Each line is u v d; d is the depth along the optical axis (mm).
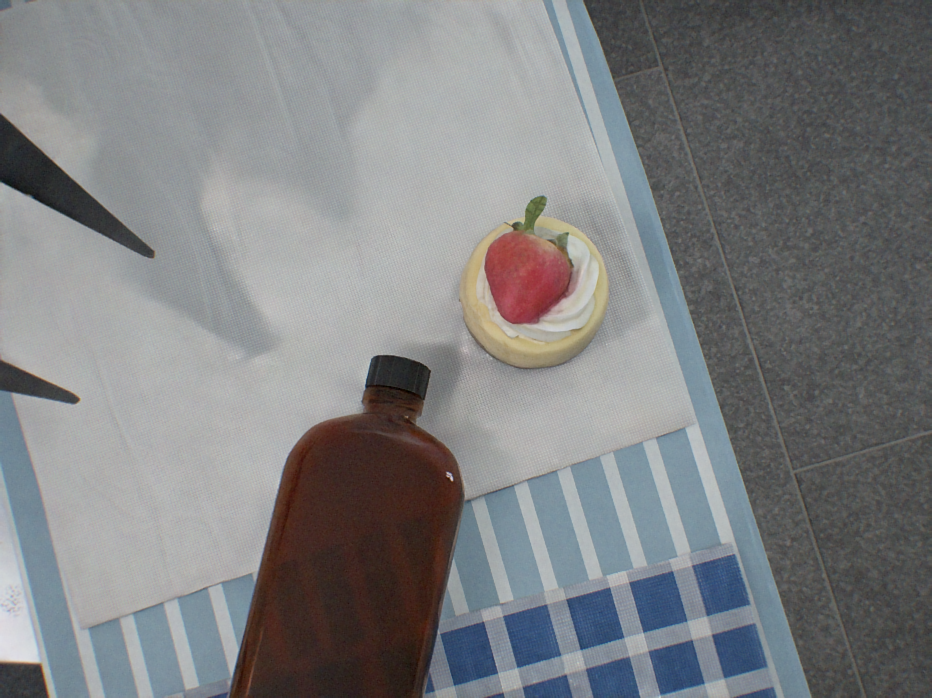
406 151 868
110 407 844
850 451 1695
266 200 863
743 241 1732
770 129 1753
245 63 876
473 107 873
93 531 832
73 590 827
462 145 869
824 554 1677
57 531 832
